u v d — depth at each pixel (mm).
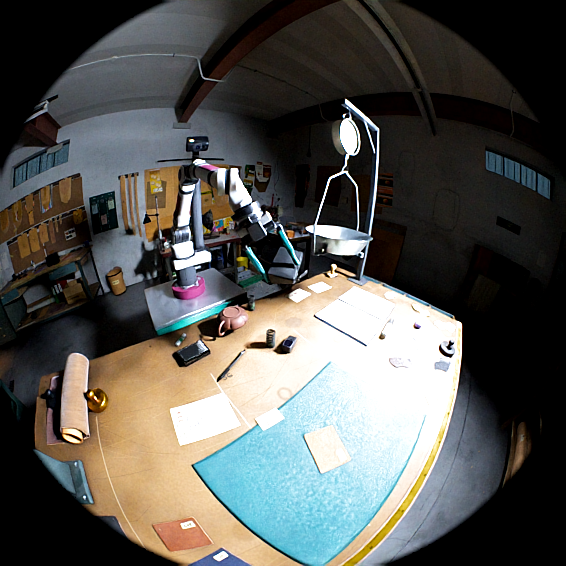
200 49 619
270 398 386
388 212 2671
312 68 1106
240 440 279
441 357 455
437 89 723
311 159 3471
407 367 446
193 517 92
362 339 568
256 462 236
